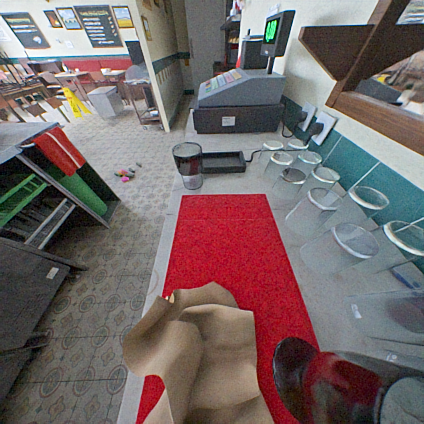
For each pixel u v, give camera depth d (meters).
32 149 1.108
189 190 0.417
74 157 1.014
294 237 0.311
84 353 0.869
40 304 0.872
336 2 0.417
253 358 0.179
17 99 4.571
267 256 0.280
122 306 1.021
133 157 2.362
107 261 1.236
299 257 0.282
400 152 0.288
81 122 3.492
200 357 0.157
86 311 1.006
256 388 0.146
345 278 0.256
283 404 0.166
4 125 0.939
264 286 0.246
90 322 0.966
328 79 0.454
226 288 0.245
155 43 2.369
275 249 0.290
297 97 0.617
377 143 0.328
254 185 0.425
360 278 0.255
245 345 0.190
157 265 0.278
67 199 1.102
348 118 0.394
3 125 0.940
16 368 0.731
